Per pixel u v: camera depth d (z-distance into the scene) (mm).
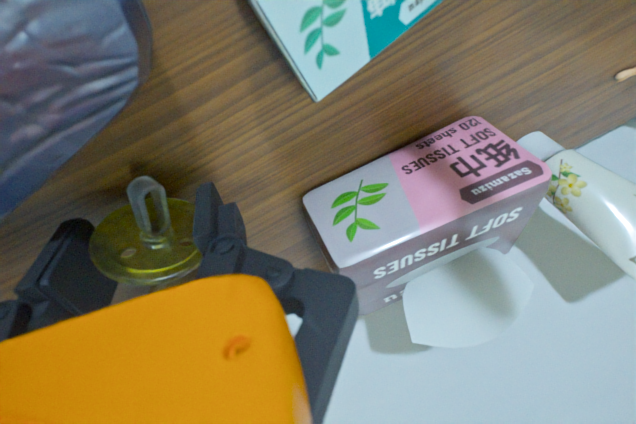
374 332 289
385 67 157
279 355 65
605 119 288
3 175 92
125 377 63
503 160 177
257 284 78
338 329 86
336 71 123
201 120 139
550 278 271
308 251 253
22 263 158
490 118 221
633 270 206
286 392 60
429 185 177
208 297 75
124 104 93
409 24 121
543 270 276
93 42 78
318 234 179
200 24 114
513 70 196
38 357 70
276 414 56
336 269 168
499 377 248
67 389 63
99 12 76
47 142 90
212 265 103
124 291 200
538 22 177
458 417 243
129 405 59
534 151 247
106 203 150
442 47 162
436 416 246
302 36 108
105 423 57
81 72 81
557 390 236
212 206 129
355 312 98
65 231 129
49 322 110
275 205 197
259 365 61
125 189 149
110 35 79
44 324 109
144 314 74
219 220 131
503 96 210
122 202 153
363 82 158
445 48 164
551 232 290
